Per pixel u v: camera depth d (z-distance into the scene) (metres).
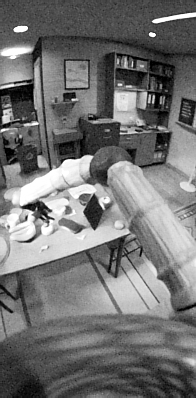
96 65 2.174
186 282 0.228
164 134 3.296
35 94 2.962
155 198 0.323
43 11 0.807
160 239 0.278
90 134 2.444
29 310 1.300
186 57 2.010
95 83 2.382
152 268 1.676
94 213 1.131
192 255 0.239
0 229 1.084
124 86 2.388
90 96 2.504
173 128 3.076
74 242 1.025
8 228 1.052
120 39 1.836
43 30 1.315
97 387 0.089
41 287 1.496
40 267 1.672
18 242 1.007
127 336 0.109
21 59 2.450
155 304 1.365
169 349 0.093
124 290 1.496
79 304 1.385
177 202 2.553
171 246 0.263
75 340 0.106
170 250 0.262
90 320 0.134
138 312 1.316
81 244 1.015
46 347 0.099
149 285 1.525
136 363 0.090
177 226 0.282
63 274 1.624
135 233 0.332
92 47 1.935
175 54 2.167
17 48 1.874
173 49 1.901
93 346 0.100
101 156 0.414
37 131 3.542
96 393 0.088
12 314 1.244
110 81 2.293
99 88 2.465
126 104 2.834
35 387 0.071
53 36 1.612
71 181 0.515
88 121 2.389
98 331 0.116
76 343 0.103
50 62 1.890
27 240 0.990
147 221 0.303
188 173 3.102
